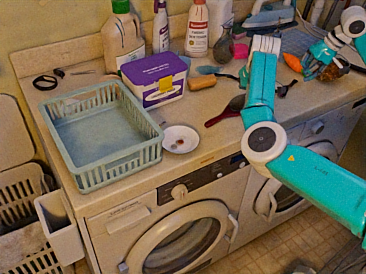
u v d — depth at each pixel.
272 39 0.822
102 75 1.237
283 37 1.484
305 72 1.077
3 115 1.240
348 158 1.772
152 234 1.104
